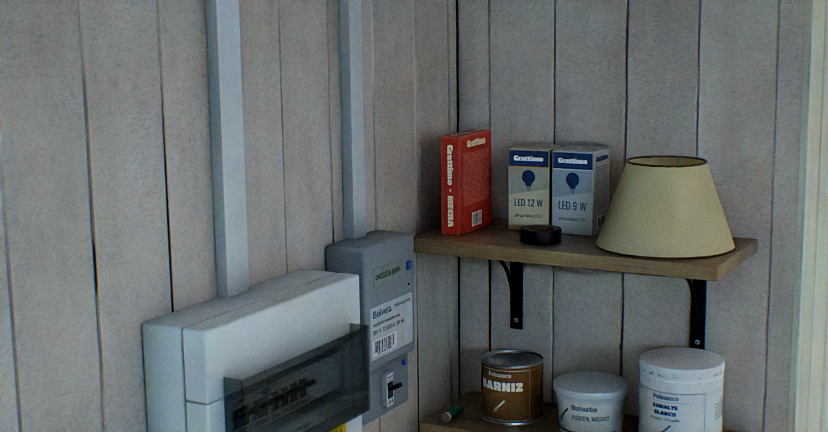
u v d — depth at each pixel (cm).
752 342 174.2
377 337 162.2
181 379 129.7
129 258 129.2
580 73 180.3
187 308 136.8
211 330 128.1
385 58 171.1
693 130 173.5
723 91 170.6
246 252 143.9
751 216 171.5
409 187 179.7
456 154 174.7
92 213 124.1
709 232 160.4
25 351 117.5
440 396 193.3
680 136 174.6
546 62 182.6
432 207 186.3
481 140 180.6
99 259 125.3
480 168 181.0
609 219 165.6
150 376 131.7
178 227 135.6
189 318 132.5
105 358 127.1
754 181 170.5
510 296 191.1
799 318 170.6
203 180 138.7
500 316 193.0
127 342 129.8
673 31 172.7
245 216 143.2
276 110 149.8
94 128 123.3
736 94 169.8
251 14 144.1
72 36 119.9
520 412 180.3
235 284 142.5
